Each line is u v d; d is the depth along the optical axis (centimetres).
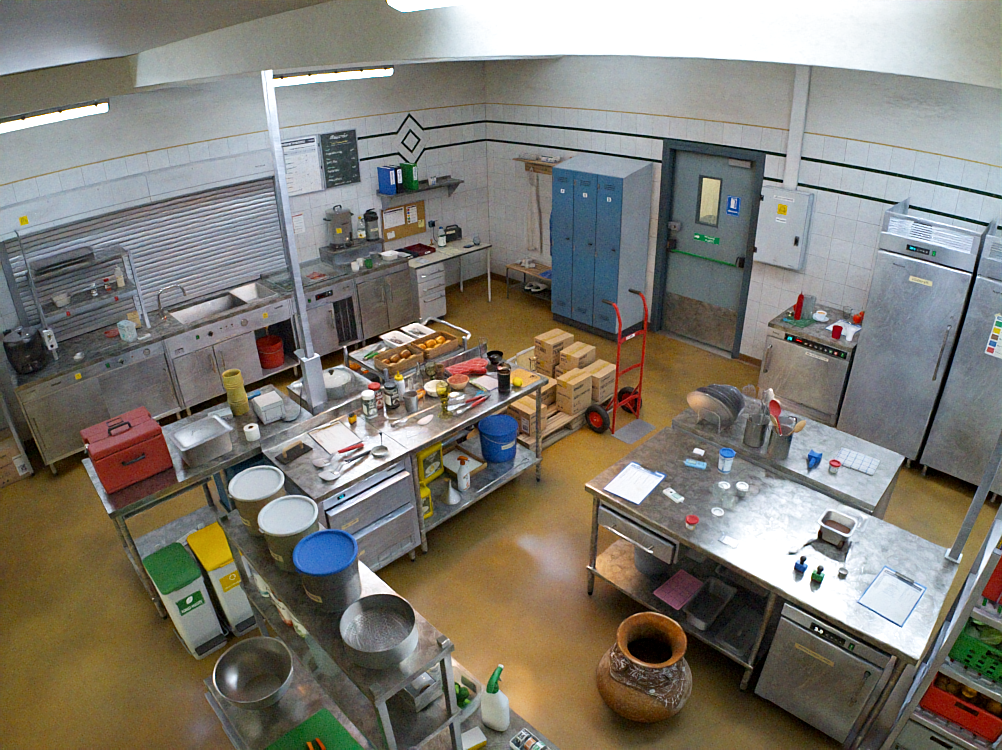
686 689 289.0
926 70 91.1
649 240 678.6
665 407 570.8
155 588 354.5
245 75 445.0
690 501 323.3
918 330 427.4
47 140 456.1
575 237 677.3
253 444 368.6
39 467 496.9
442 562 405.5
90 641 338.0
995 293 378.1
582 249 676.3
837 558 280.7
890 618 245.5
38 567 390.2
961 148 428.5
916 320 426.1
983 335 393.2
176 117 528.7
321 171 653.6
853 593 260.7
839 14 97.6
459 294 834.7
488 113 779.8
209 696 221.7
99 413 497.2
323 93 623.8
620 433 534.2
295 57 226.9
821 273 552.9
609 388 560.0
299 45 222.1
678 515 313.9
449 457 468.5
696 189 626.8
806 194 526.4
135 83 384.1
